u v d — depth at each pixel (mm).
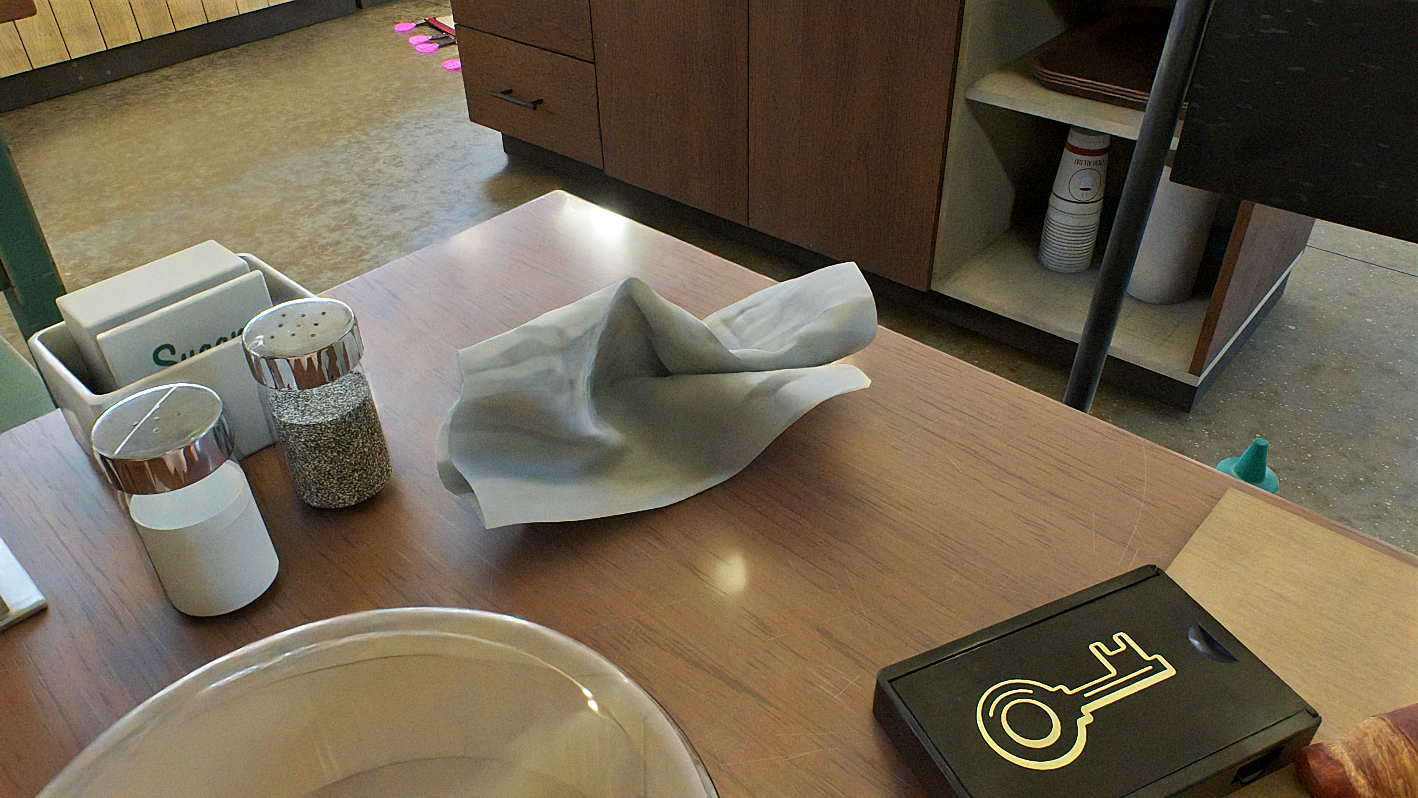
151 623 334
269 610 338
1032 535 357
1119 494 372
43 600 339
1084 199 1686
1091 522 361
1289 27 639
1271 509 359
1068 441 397
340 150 2546
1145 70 1549
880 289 1920
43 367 380
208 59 3143
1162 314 1652
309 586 346
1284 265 1718
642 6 1876
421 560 354
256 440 400
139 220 2262
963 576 342
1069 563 346
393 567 352
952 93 1555
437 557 355
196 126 2701
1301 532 349
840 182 1763
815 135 1751
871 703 303
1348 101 638
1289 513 357
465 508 375
